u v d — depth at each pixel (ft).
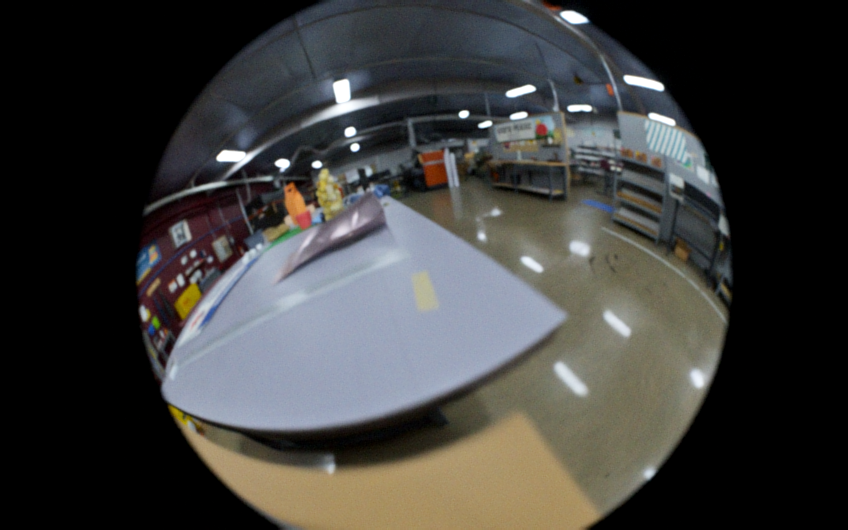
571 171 25.805
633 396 1.424
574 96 11.368
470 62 8.641
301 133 13.919
